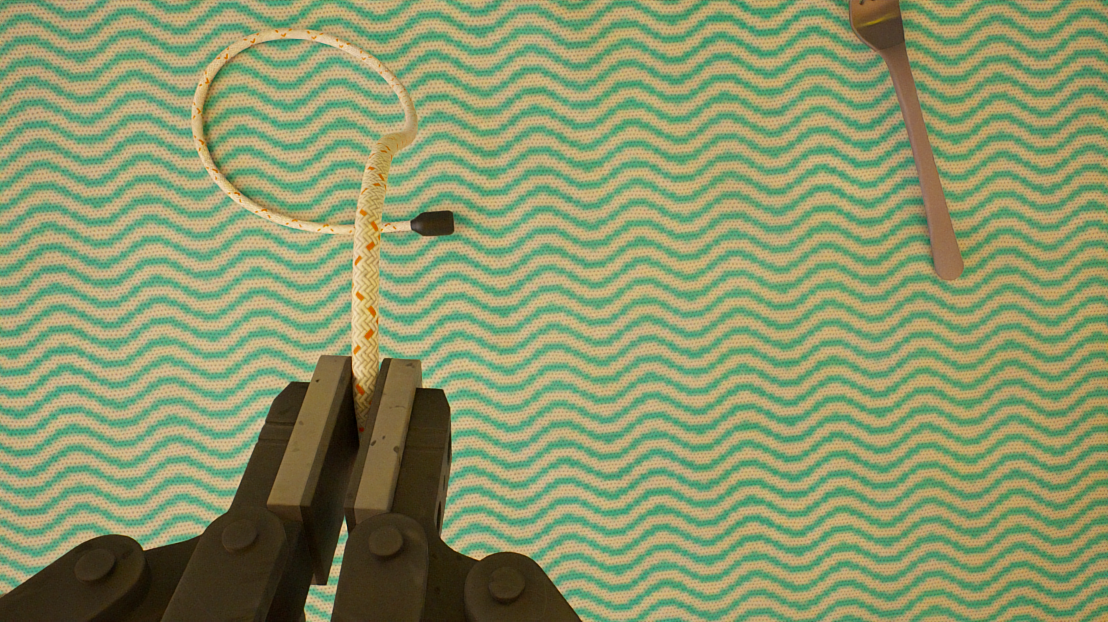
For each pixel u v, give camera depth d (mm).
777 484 439
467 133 417
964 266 438
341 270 417
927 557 447
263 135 410
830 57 427
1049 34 434
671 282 428
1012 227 439
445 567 121
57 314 409
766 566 441
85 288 409
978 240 438
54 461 413
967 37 431
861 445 440
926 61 430
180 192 409
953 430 443
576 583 435
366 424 137
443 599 117
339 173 414
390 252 418
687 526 437
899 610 447
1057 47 434
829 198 431
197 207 410
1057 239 441
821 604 444
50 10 400
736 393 434
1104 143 439
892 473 443
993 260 439
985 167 436
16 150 403
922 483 444
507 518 430
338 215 415
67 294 409
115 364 412
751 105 425
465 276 421
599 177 423
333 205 415
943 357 440
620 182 423
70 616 106
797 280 433
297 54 409
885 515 444
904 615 448
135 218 409
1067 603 454
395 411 140
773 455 438
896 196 433
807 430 438
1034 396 445
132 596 111
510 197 420
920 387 441
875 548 444
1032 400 445
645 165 424
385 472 129
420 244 419
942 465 444
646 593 438
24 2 399
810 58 426
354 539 118
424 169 417
